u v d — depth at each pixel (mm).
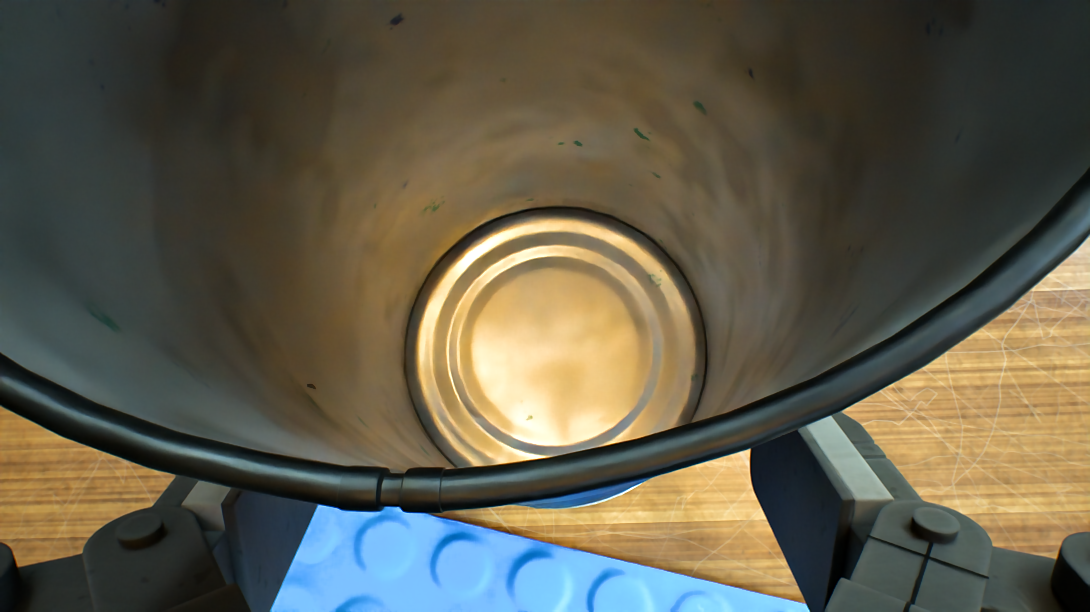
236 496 95
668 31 147
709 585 217
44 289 60
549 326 240
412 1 141
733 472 227
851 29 103
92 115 86
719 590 217
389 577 222
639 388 233
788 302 136
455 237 245
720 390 188
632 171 211
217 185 117
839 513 95
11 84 73
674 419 229
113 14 90
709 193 185
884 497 95
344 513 228
